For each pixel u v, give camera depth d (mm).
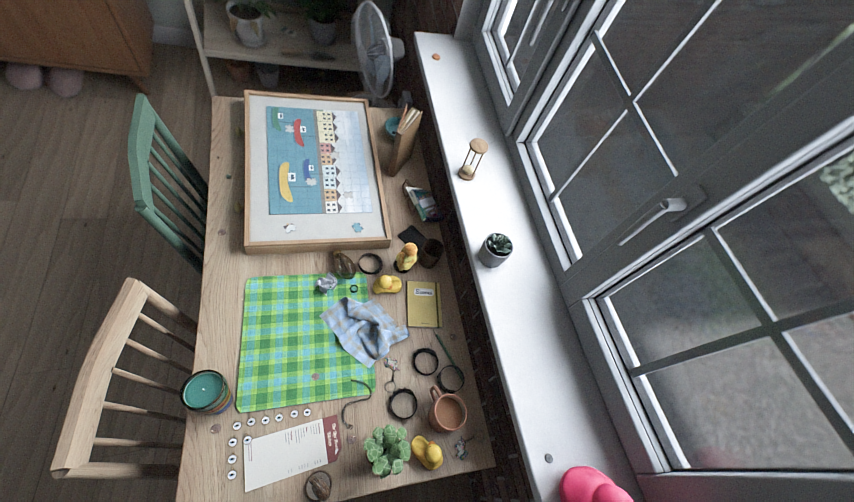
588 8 957
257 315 1097
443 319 1201
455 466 1018
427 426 1048
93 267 1816
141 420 1581
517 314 1042
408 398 1071
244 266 1161
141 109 1182
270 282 1148
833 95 536
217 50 2147
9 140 2029
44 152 2033
